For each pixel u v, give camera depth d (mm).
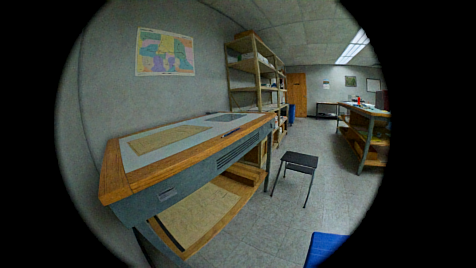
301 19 1265
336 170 1159
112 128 628
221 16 1359
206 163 411
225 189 961
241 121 781
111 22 440
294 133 2952
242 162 1732
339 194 778
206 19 1164
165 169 282
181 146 438
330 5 678
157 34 777
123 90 669
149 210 243
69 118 263
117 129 659
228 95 1621
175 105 1040
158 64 854
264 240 627
